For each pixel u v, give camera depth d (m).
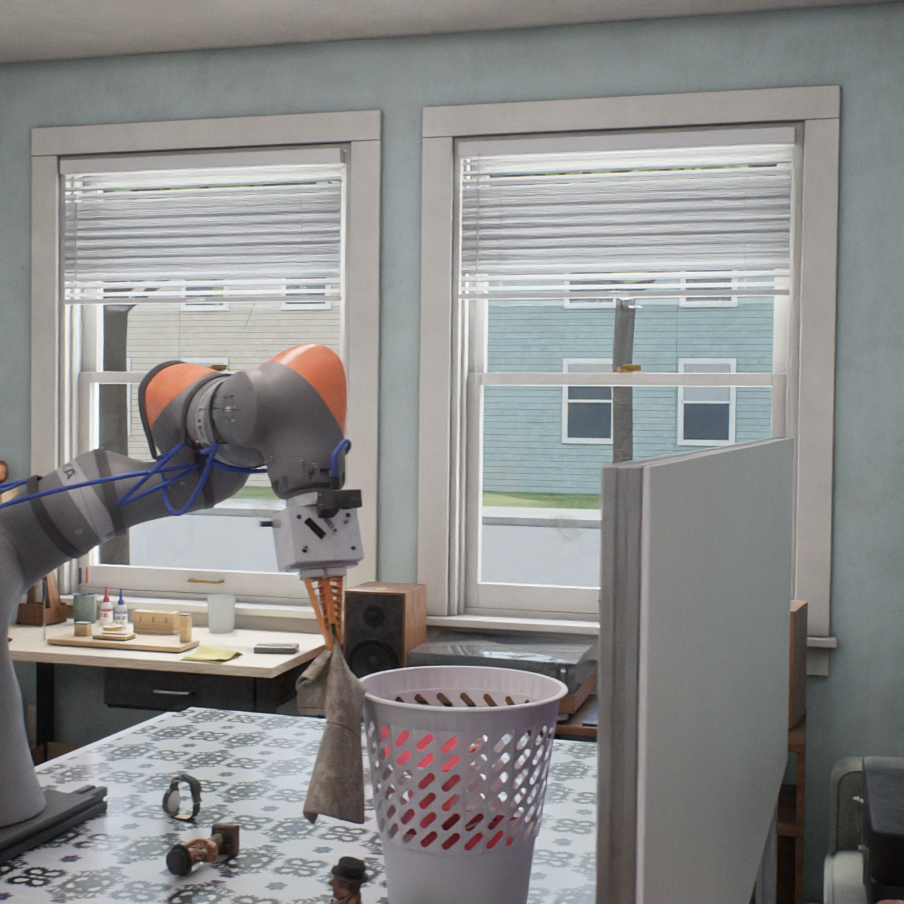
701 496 1.246
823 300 3.495
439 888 1.731
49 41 3.897
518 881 1.766
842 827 3.020
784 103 3.508
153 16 3.640
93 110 4.081
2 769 2.013
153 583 4.134
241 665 3.363
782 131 3.492
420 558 3.813
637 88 3.631
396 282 3.831
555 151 3.656
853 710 3.518
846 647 3.518
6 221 4.172
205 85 3.977
